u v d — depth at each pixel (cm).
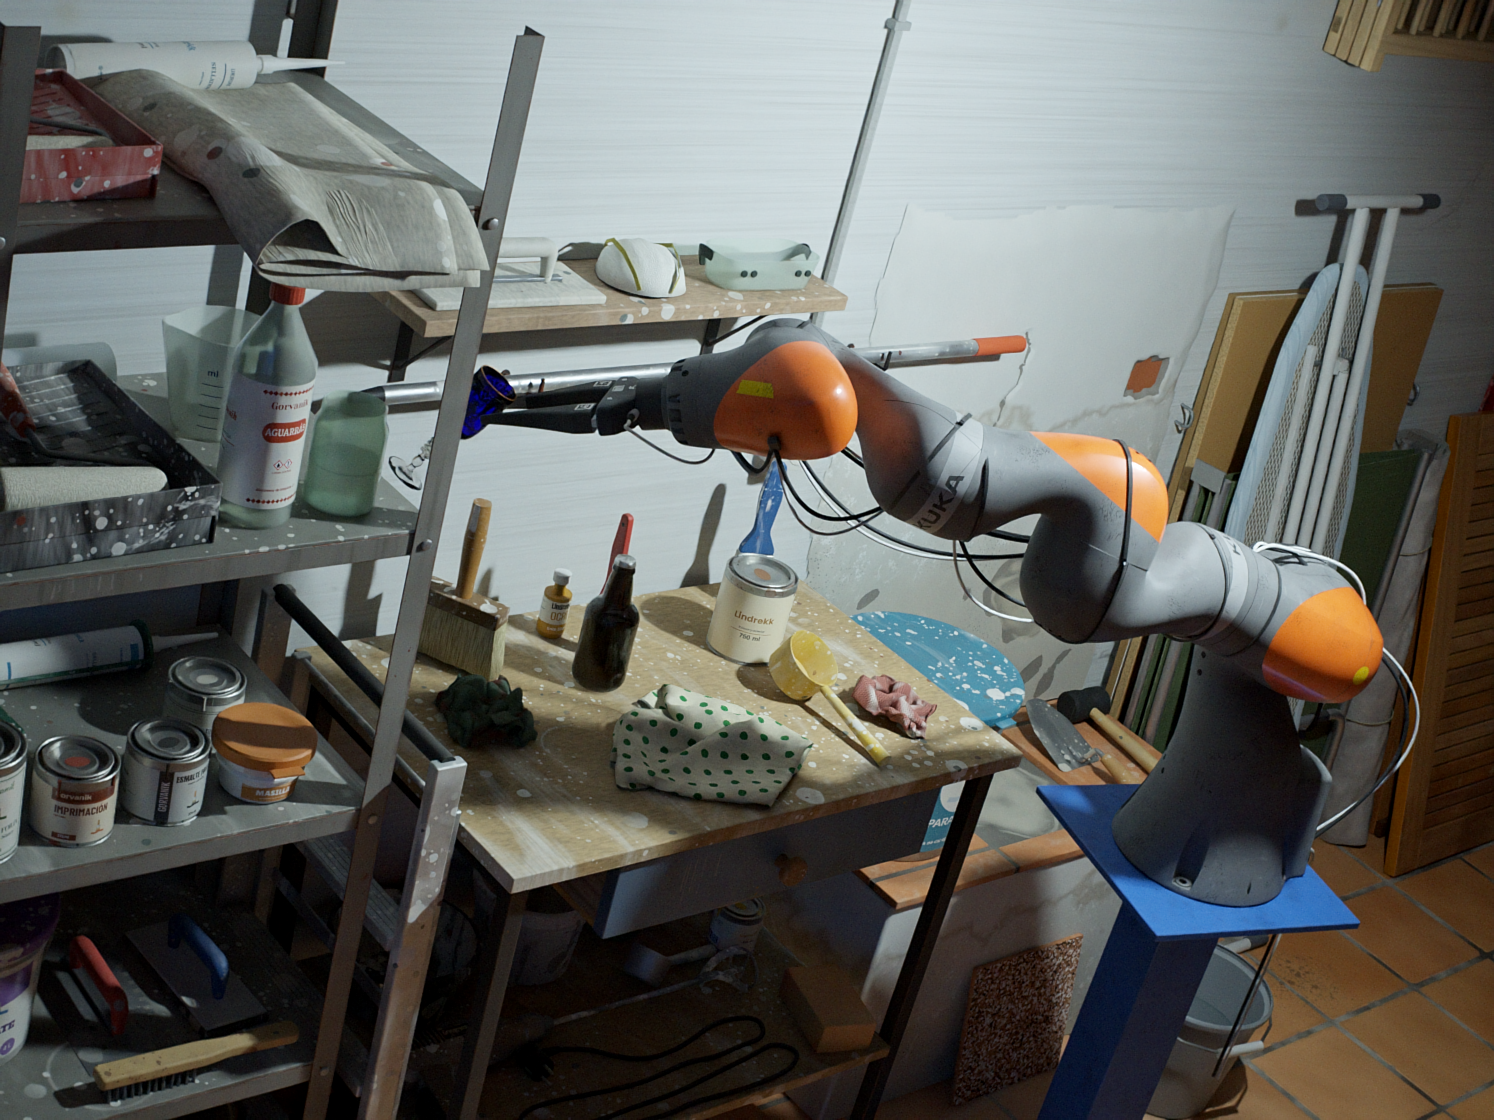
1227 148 356.6
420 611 239.5
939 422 252.3
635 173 284.6
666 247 285.9
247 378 218.6
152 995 267.6
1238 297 375.2
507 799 267.8
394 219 209.5
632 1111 301.2
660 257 279.9
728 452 320.4
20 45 180.5
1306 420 383.6
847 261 316.1
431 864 254.7
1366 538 417.8
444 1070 291.6
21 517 204.8
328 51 241.7
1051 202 336.7
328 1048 264.8
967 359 340.4
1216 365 379.1
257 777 242.0
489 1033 268.7
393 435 281.5
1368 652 281.3
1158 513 257.8
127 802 236.5
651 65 277.5
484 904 315.3
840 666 315.9
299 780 250.2
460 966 311.3
